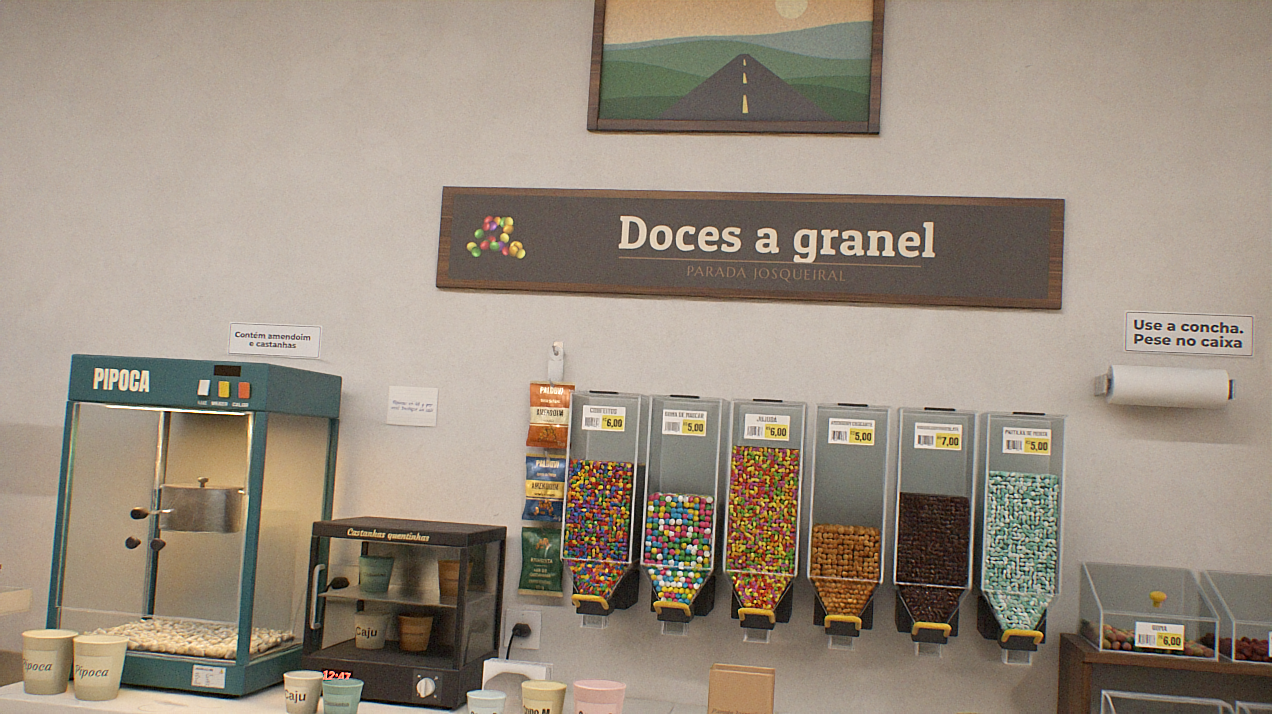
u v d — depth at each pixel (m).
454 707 2.513
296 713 2.361
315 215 2.953
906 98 2.726
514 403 2.825
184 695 2.469
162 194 3.030
